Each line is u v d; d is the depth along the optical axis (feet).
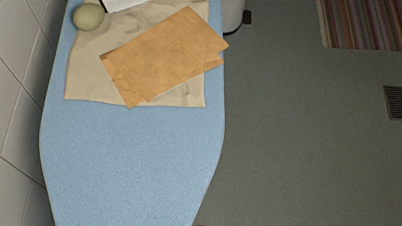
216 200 5.050
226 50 6.182
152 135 2.328
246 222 4.937
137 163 2.242
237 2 5.637
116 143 2.293
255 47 6.239
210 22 2.757
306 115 5.704
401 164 5.415
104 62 2.545
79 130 2.320
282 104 5.771
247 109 5.702
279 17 6.561
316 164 5.352
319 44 6.334
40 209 3.619
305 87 5.931
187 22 2.726
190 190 2.183
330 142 5.519
